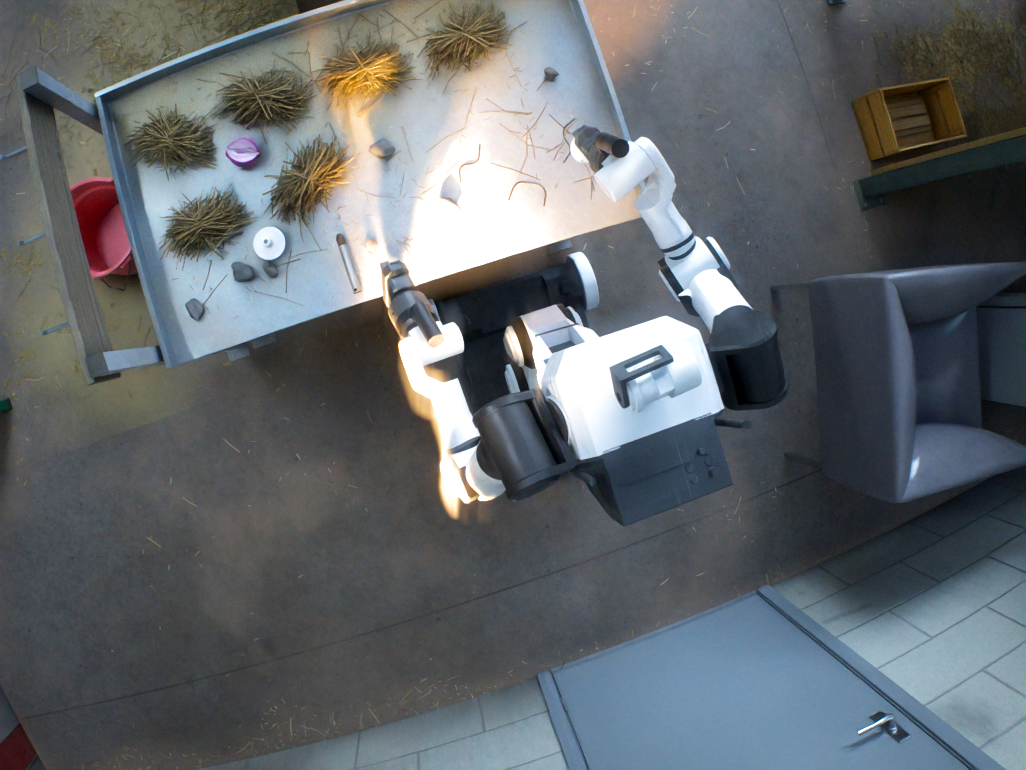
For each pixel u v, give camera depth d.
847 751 1.579
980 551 2.189
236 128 1.480
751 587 2.588
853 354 1.962
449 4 1.489
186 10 2.162
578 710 2.232
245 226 1.496
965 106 2.501
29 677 2.326
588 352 1.079
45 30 2.101
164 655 2.376
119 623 2.347
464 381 2.223
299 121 1.494
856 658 1.927
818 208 2.470
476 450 1.161
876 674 1.811
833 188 2.469
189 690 2.399
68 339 2.233
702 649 2.345
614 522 2.500
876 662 1.883
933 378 2.046
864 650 1.967
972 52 2.483
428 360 1.343
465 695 2.509
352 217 1.529
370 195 1.528
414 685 2.484
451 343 1.348
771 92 2.408
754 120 2.412
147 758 2.407
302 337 2.324
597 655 2.545
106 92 1.394
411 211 1.541
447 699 2.503
